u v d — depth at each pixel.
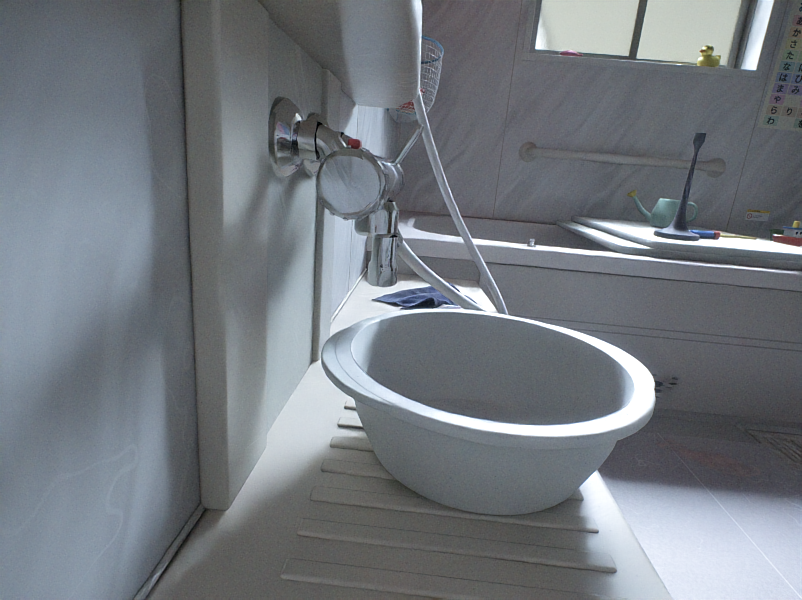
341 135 0.487
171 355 0.281
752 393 1.200
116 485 0.239
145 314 0.250
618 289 1.151
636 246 1.192
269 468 0.392
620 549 0.337
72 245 0.194
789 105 1.693
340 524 0.333
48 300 0.184
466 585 0.292
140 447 0.258
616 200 1.819
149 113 0.237
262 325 0.373
